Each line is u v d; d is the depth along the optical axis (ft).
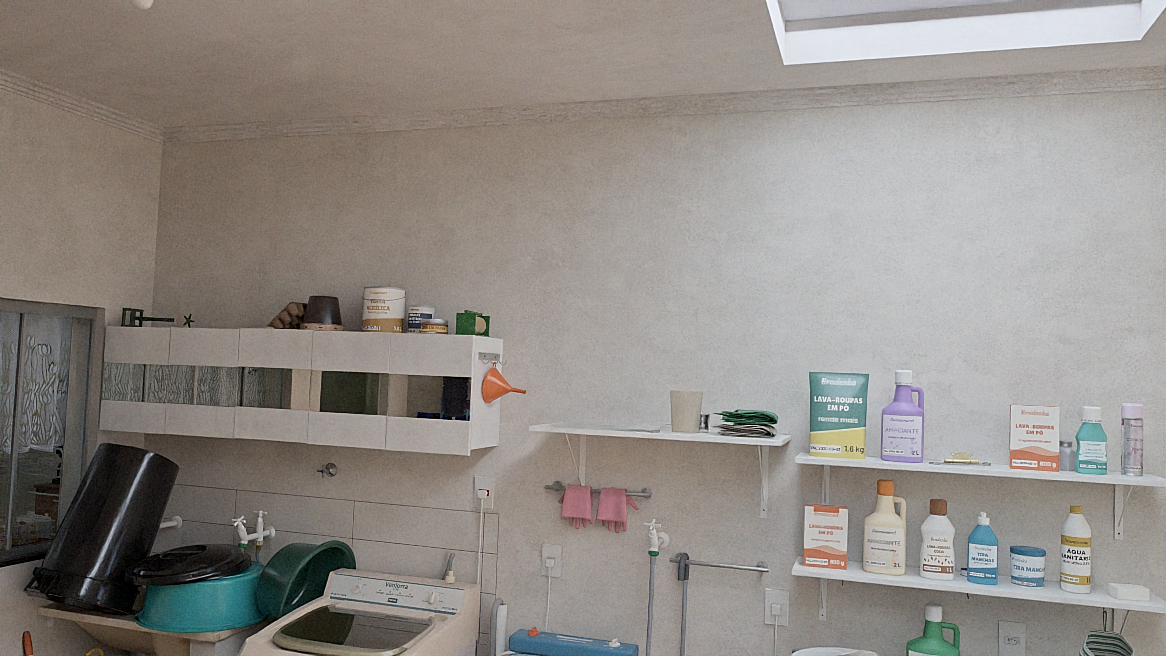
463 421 11.008
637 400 11.285
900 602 10.190
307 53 10.172
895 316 10.388
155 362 12.525
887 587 10.242
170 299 13.651
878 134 10.566
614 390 11.386
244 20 9.262
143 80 11.396
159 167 13.833
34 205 11.798
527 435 11.717
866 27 9.691
